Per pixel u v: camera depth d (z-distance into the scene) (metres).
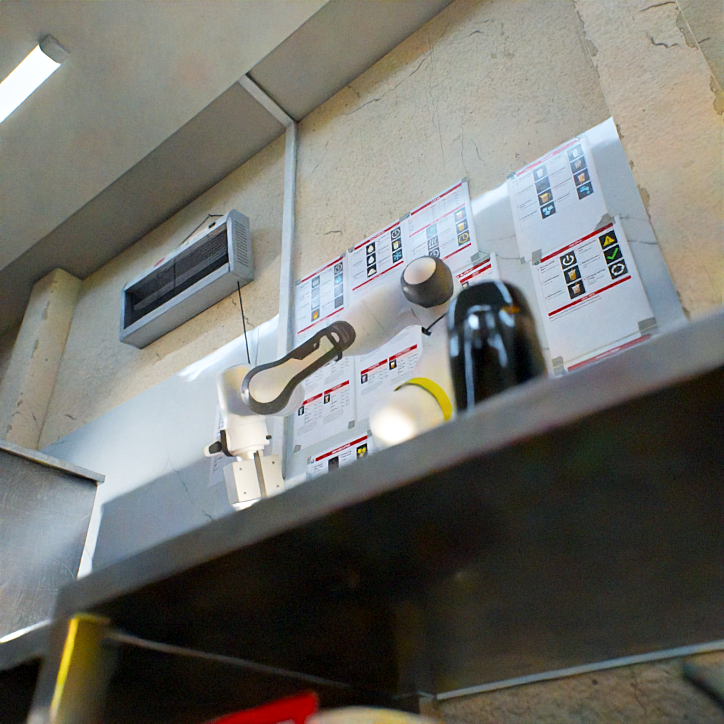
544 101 1.901
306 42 2.498
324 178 2.445
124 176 2.925
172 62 2.459
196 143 2.808
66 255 3.268
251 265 2.447
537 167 1.797
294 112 2.712
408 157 2.184
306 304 2.169
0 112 2.568
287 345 2.113
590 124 1.756
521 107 1.949
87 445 2.633
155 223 3.130
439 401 1.238
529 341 0.745
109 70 2.477
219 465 2.077
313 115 2.696
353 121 2.489
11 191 2.875
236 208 2.760
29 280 3.390
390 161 2.236
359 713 0.554
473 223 1.853
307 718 0.579
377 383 1.810
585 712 1.173
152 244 3.100
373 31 2.477
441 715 1.321
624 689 1.152
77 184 2.854
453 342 0.773
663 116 1.463
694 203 1.324
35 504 2.040
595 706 1.167
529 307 0.787
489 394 0.702
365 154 2.346
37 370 3.027
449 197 1.963
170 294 2.703
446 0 2.407
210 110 2.695
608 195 1.614
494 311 0.760
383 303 1.468
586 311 1.505
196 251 2.594
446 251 1.870
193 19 2.346
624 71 1.590
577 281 1.556
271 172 2.709
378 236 2.091
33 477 2.066
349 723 0.549
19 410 2.894
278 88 2.632
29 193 2.884
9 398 2.967
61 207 2.945
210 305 2.523
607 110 1.741
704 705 1.079
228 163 2.888
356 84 2.590
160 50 2.425
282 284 2.273
